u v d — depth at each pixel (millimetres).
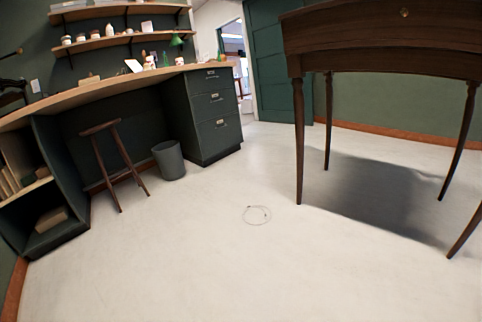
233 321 437
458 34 180
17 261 465
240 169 1432
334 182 1051
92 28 1008
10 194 506
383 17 318
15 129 628
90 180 1328
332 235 692
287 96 2337
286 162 1418
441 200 620
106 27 1026
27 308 310
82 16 864
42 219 756
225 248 740
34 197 911
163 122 1782
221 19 3022
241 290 544
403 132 1414
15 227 555
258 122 2851
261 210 945
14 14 437
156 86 1581
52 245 709
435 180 778
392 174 975
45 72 836
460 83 808
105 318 410
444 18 190
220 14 2975
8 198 486
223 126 1510
